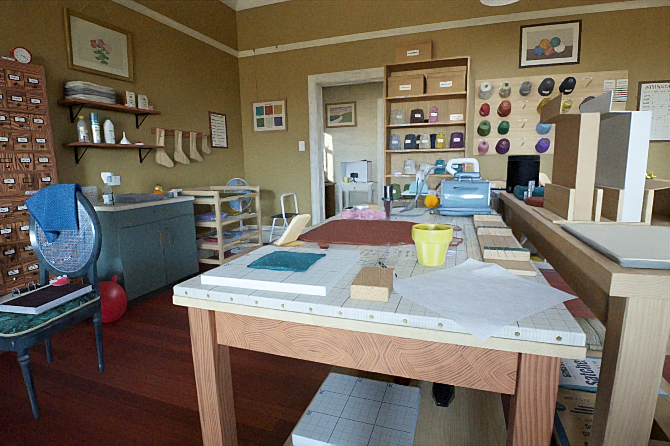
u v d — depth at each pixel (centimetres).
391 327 61.8
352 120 609.7
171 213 295.9
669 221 88.5
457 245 110.1
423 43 351.2
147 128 326.0
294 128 446.3
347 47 407.5
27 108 215.7
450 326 58.5
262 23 437.0
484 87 349.2
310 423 95.1
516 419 58.1
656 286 47.5
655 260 50.3
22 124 211.7
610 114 86.7
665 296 47.3
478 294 68.9
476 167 179.2
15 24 219.7
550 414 56.1
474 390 119.4
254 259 91.2
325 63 419.2
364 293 67.2
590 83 332.7
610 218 88.0
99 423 143.4
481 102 367.9
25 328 139.3
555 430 106.8
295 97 438.9
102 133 283.5
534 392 56.4
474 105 373.5
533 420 57.2
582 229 74.4
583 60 333.9
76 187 175.6
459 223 149.4
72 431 138.5
